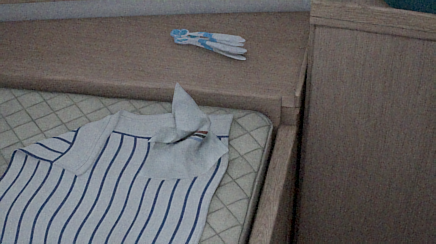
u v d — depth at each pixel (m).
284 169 1.607
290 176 1.763
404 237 1.953
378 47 1.594
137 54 1.831
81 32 1.904
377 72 1.637
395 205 1.885
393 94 1.665
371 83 1.660
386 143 1.761
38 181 1.500
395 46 1.582
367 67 1.634
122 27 1.916
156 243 1.380
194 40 1.825
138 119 1.630
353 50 1.615
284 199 1.698
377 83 1.656
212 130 1.602
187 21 1.930
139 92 1.703
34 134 1.614
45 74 1.725
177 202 1.454
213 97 1.677
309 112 1.755
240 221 1.433
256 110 1.681
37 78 1.725
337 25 1.574
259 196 1.586
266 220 1.504
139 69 1.787
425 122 1.694
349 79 1.667
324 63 1.655
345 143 1.790
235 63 1.798
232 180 1.506
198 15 1.949
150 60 1.812
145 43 1.863
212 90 1.671
